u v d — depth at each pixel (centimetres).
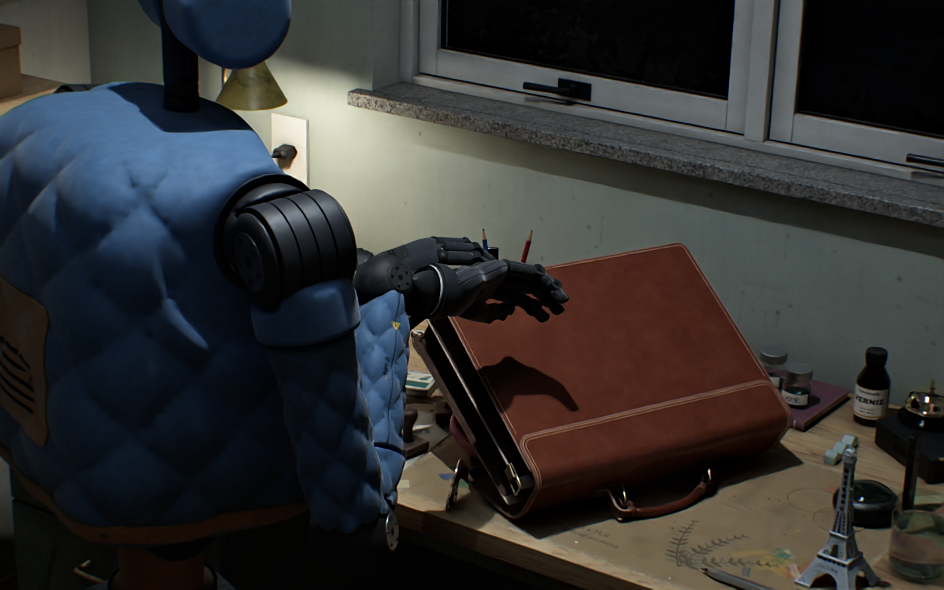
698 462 238.9
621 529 228.7
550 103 294.9
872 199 257.4
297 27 309.5
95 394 187.8
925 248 258.3
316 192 185.4
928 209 253.3
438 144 300.2
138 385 186.9
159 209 184.2
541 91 293.4
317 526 194.7
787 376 259.4
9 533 347.7
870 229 262.1
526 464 223.8
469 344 232.9
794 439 254.1
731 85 278.0
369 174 310.0
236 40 191.8
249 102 288.9
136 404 187.7
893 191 260.1
